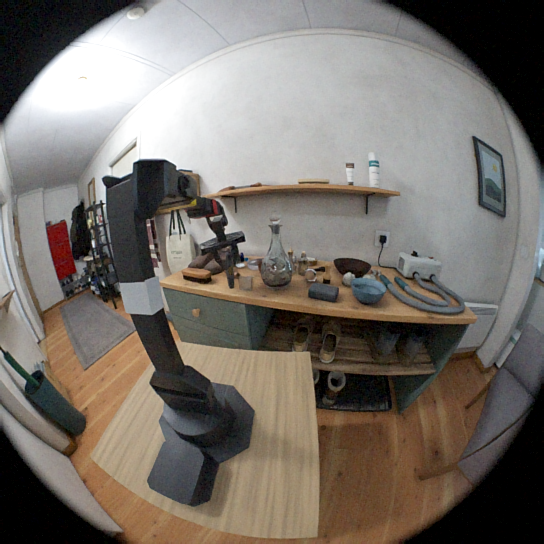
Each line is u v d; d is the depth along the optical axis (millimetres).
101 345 1133
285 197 858
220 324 674
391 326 585
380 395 728
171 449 159
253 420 271
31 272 1115
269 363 423
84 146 977
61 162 896
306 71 469
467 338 566
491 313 418
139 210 125
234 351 469
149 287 149
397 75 260
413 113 368
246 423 258
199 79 638
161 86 695
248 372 397
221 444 211
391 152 547
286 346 753
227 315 637
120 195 115
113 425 187
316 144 682
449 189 459
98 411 538
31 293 1002
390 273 684
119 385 802
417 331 530
